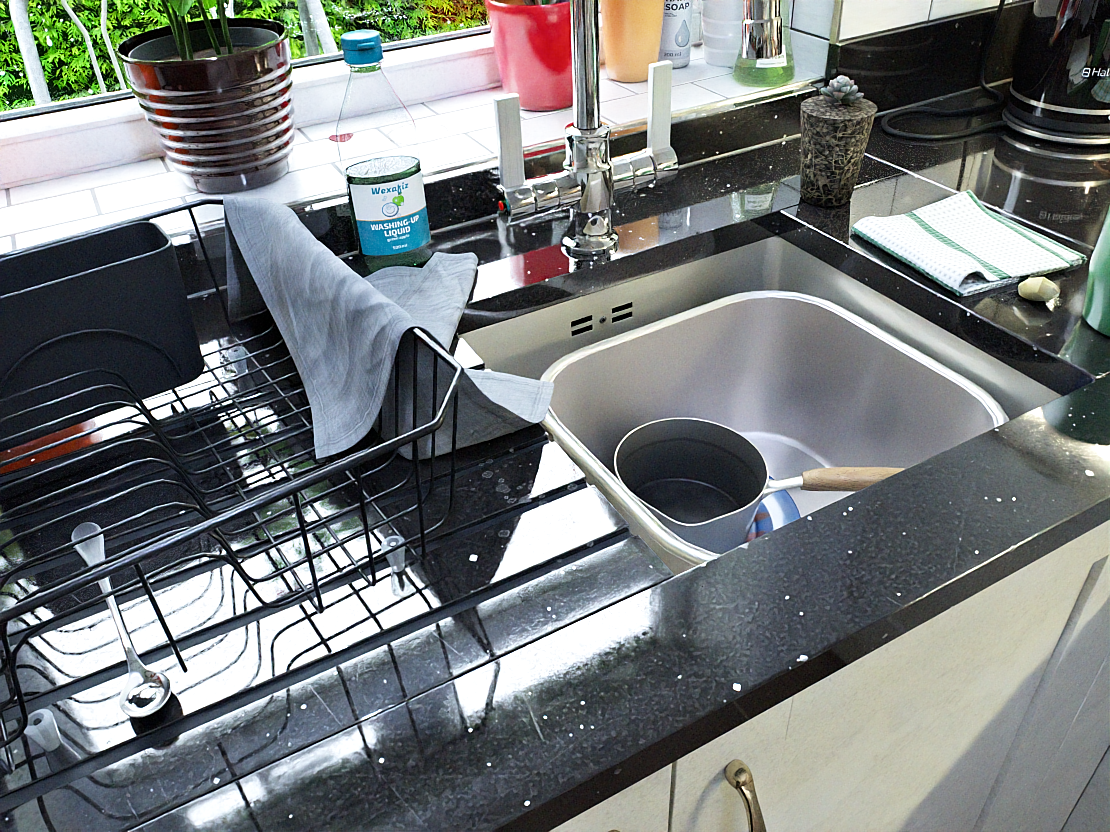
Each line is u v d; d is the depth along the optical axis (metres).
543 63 1.001
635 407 0.898
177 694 0.481
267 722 0.465
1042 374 0.716
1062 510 0.564
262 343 0.766
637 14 1.060
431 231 0.925
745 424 0.983
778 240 0.954
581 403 0.856
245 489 0.614
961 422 0.779
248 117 0.838
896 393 0.838
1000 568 0.547
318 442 0.612
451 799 0.426
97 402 0.638
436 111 1.065
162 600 0.535
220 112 0.821
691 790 0.554
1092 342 0.713
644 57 1.096
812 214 0.924
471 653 0.494
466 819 0.418
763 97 1.061
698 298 0.949
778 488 0.807
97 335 0.614
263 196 0.878
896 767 0.741
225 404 0.696
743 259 0.952
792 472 0.936
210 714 0.473
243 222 0.683
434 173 0.916
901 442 0.848
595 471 0.700
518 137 0.792
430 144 0.974
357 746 0.451
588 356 0.838
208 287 0.842
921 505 0.573
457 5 3.244
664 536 0.639
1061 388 0.705
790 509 0.860
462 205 0.928
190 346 0.661
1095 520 0.583
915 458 0.838
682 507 0.872
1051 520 0.557
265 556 0.561
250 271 0.685
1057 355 0.701
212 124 0.828
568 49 0.998
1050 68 1.011
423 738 0.453
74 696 0.483
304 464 0.633
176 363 0.656
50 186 0.923
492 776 0.435
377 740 0.453
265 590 0.538
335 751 0.449
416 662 0.491
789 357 0.934
